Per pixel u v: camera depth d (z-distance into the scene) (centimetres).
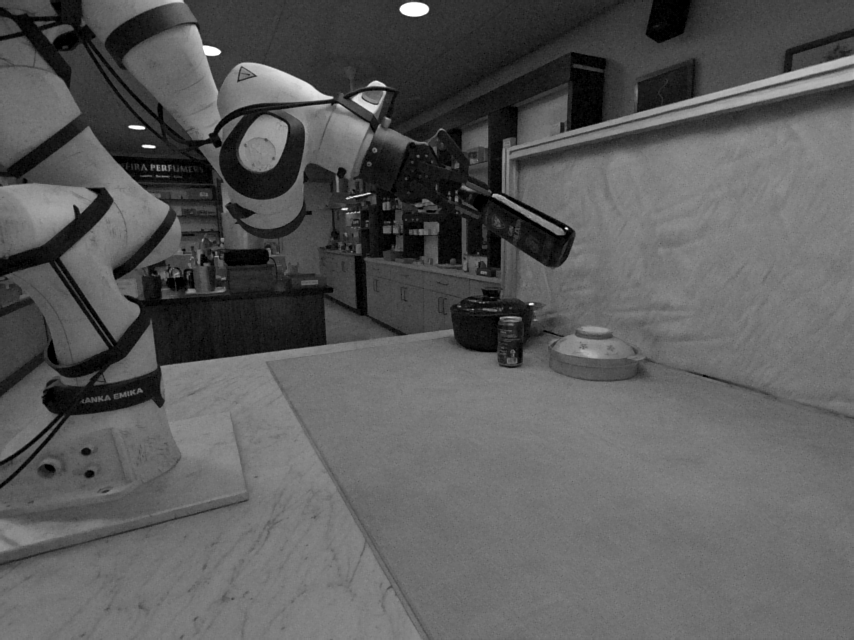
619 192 122.8
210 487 60.3
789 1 199.3
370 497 59.8
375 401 93.3
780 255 90.3
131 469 59.9
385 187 61.1
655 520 54.3
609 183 125.3
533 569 46.8
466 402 92.0
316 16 287.2
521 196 159.2
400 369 114.4
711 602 42.4
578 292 139.5
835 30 186.1
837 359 83.6
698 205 104.3
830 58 186.1
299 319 252.5
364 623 40.8
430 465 67.7
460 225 463.7
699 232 104.7
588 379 104.1
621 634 39.2
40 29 52.4
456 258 467.4
